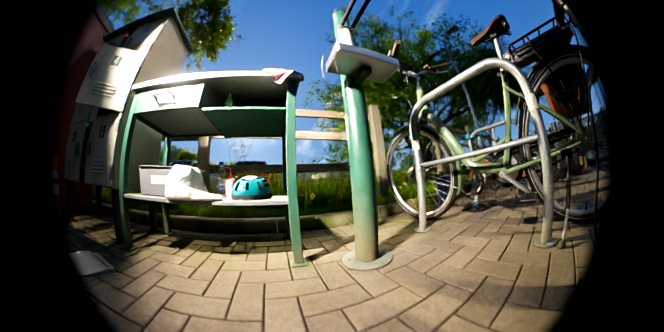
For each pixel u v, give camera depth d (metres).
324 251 0.741
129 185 0.465
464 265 0.360
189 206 1.145
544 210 0.225
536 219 0.358
